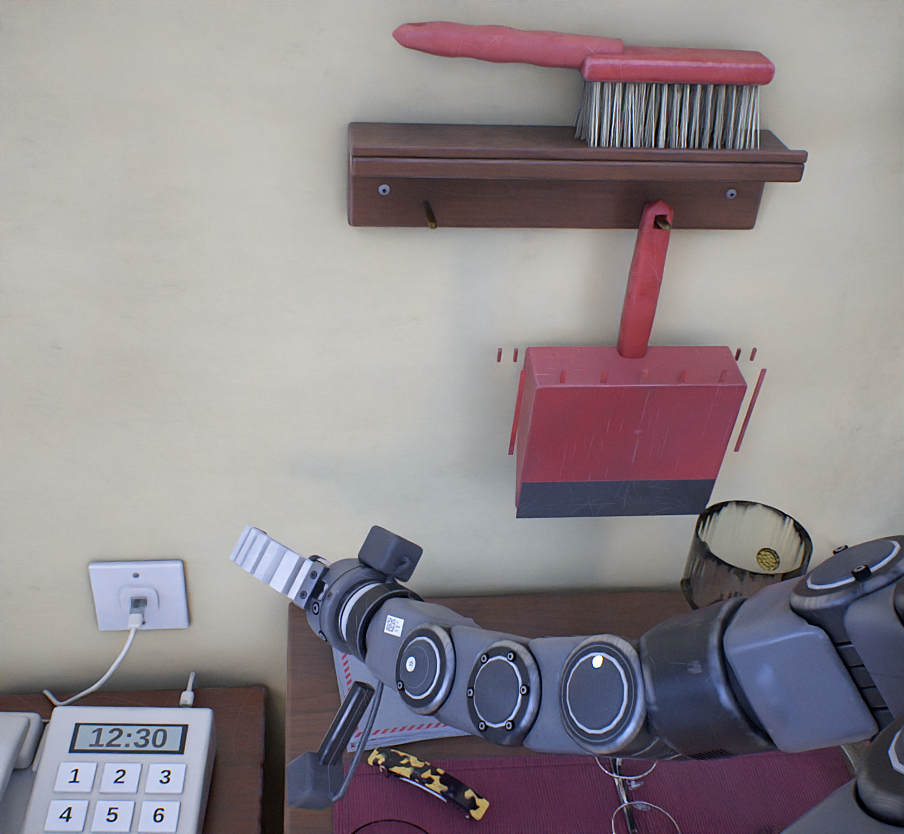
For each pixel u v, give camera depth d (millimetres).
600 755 433
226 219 786
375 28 719
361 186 764
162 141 749
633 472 869
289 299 827
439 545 983
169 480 913
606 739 419
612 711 417
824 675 362
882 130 794
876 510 1009
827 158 803
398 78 740
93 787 887
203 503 931
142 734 921
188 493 923
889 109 785
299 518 950
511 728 457
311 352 856
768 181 733
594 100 712
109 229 782
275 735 1109
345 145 763
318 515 950
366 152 694
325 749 579
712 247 836
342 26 717
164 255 797
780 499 990
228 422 886
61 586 969
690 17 735
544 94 755
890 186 821
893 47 760
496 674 468
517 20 725
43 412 864
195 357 848
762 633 373
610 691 419
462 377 882
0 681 1028
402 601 553
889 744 233
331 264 814
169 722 932
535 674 458
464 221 787
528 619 979
